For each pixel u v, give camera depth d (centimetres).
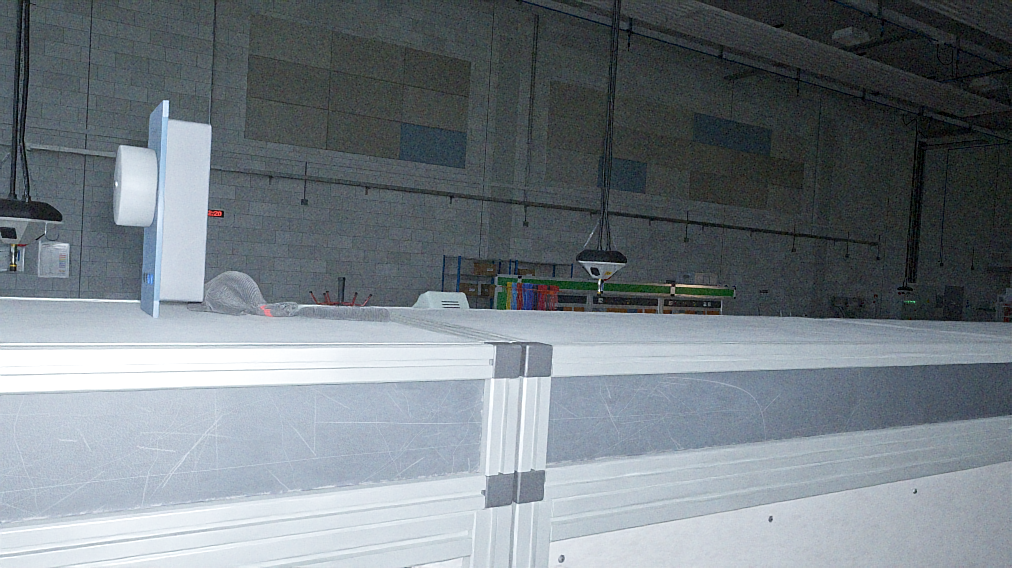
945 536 107.9
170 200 71.9
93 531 48.7
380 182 1182.7
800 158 1711.3
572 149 1371.7
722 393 81.1
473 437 64.9
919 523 104.0
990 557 115.2
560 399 69.6
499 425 64.8
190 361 51.3
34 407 47.6
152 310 71.7
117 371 49.6
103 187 980.7
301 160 1111.2
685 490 77.2
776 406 85.9
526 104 1318.1
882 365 94.6
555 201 1362.3
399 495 60.1
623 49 1426.1
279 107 1090.6
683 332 94.0
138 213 72.0
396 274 1205.7
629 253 1462.0
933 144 2001.4
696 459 77.8
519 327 86.2
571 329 87.9
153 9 1000.1
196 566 52.2
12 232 302.2
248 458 54.9
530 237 1338.0
